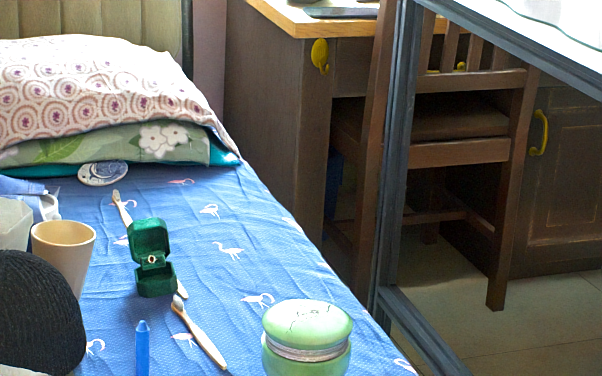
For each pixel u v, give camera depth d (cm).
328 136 220.7
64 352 124.0
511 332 234.6
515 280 258.9
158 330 136.0
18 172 179.1
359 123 225.6
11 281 120.6
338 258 264.5
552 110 238.2
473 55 215.0
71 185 179.1
